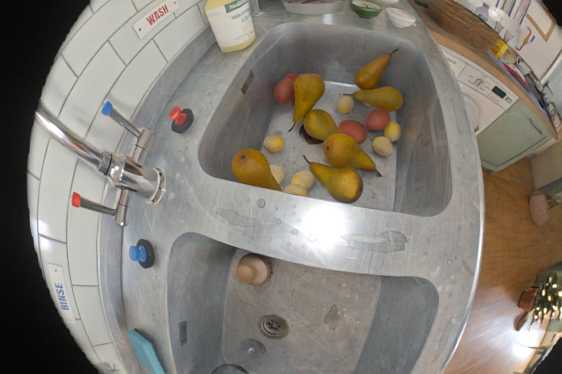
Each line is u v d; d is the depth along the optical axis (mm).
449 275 175
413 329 188
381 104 429
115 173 123
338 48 406
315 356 302
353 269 185
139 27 106
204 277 270
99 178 135
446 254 184
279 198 210
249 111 365
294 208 205
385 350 223
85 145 69
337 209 205
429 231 195
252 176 304
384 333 259
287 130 479
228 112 291
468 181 214
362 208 205
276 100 466
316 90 386
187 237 213
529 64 380
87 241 96
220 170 294
